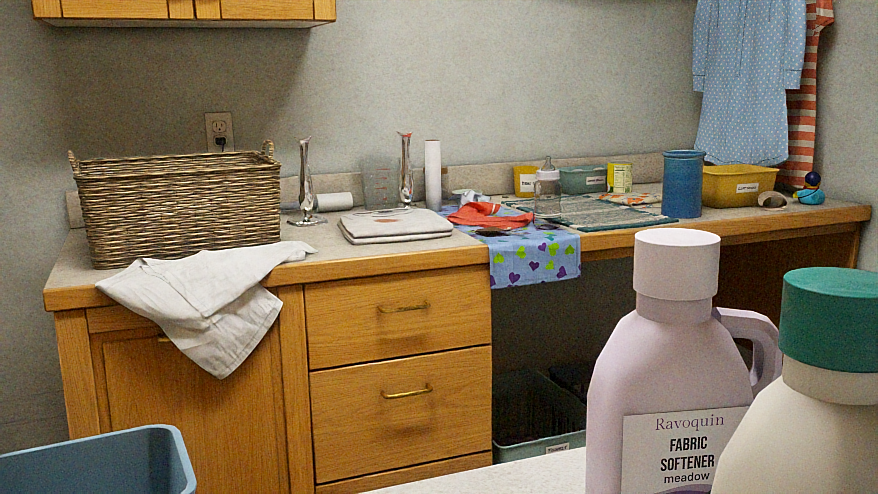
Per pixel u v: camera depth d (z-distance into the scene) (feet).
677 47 8.606
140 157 6.295
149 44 6.774
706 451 2.120
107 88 6.731
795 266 8.048
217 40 6.955
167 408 5.364
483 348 6.121
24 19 6.421
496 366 8.643
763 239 6.958
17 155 6.602
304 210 6.834
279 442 5.719
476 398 6.192
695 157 6.633
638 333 2.094
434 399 6.062
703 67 8.300
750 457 1.553
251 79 7.122
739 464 1.563
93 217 5.289
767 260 8.407
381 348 5.818
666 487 2.126
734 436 1.627
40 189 6.714
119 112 6.802
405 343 5.878
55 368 7.053
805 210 7.030
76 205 6.775
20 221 6.712
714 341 2.062
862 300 1.445
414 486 2.472
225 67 7.024
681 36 8.595
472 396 6.175
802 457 1.487
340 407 5.801
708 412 2.094
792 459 1.497
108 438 1.990
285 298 5.485
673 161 6.694
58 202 6.782
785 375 1.600
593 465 2.226
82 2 5.581
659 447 2.096
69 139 6.711
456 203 7.711
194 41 6.892
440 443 6.162
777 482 1.496
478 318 6.051
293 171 7.424
